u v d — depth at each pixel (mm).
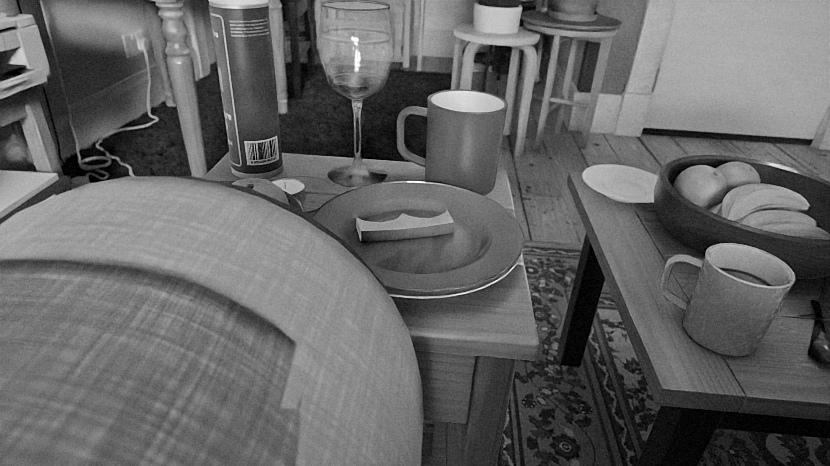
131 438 150
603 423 996
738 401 526
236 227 247
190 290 203
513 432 969
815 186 797
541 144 2163
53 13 1775
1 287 188
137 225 230
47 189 1319
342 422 208
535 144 2252
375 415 230
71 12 1858
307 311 232
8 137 1620
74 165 1814
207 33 2917
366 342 252
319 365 217
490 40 1876
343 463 198
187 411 165
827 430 590
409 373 285
